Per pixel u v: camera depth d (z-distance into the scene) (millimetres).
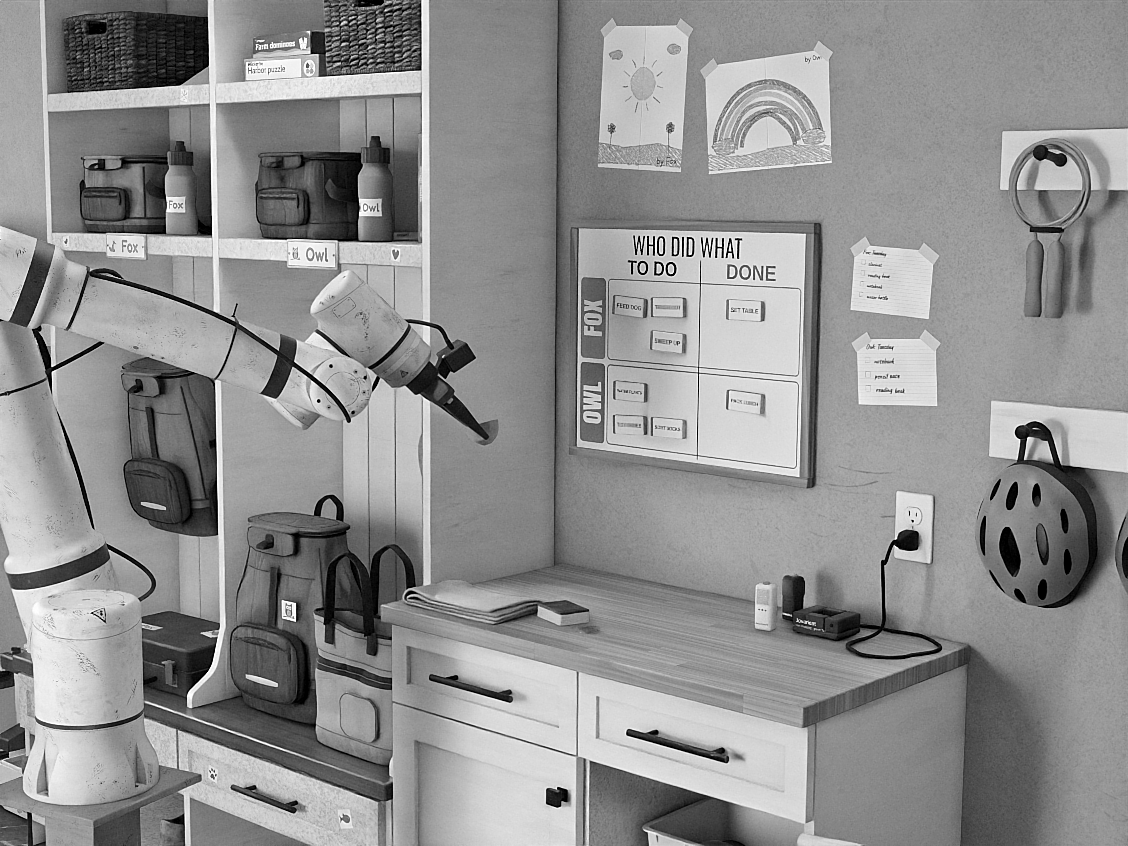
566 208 3302
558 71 3283
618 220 3190
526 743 2856
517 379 3280
